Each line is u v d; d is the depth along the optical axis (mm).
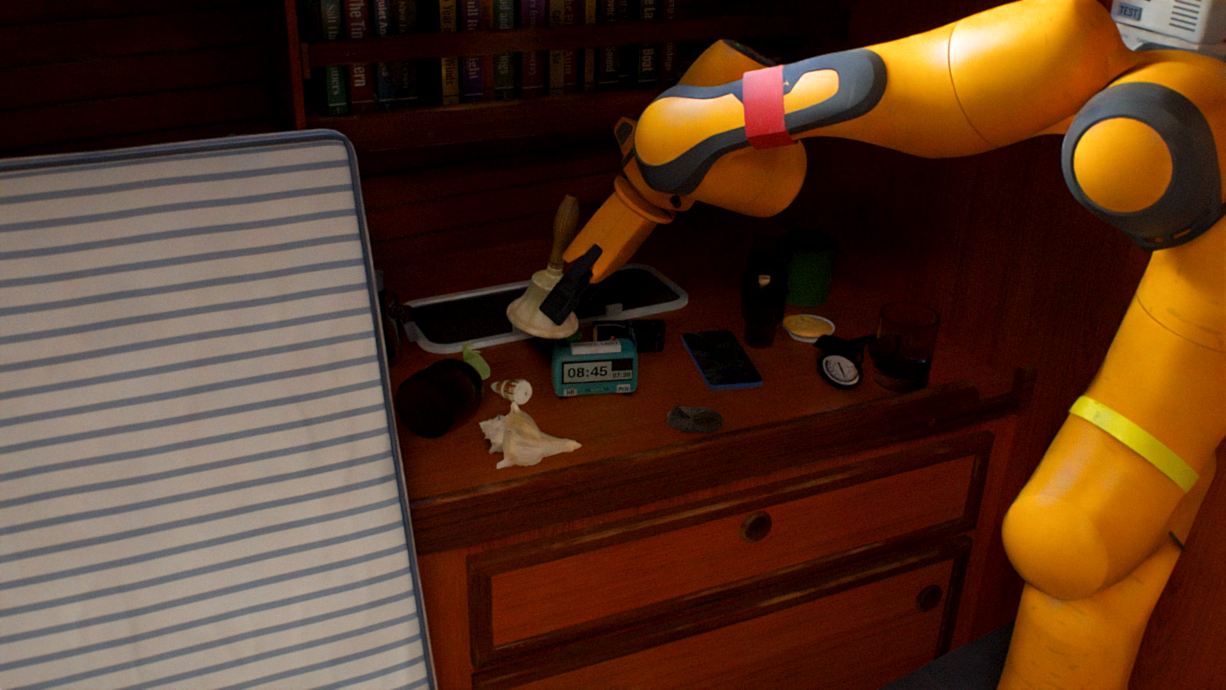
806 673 1532
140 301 921
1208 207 787
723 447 1289
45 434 898
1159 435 881
